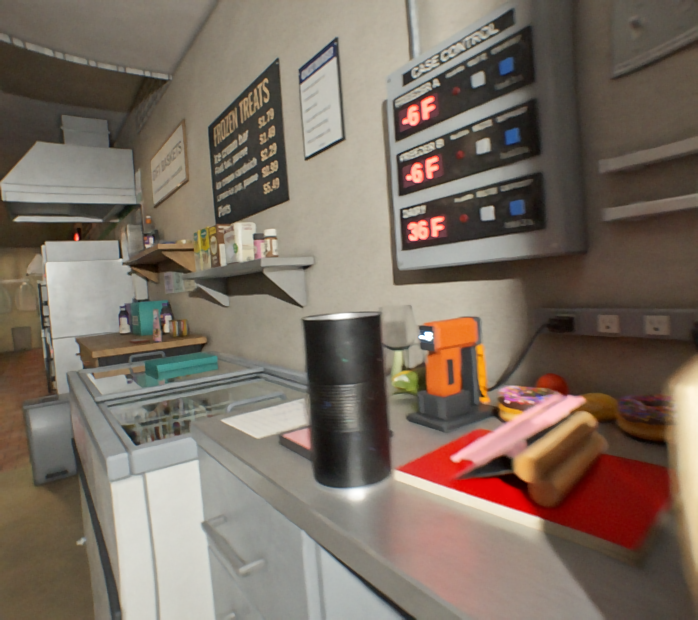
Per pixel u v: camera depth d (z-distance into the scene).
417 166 1.006
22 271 12.129
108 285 3.873
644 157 0.695
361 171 1.322
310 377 0.537
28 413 2.851
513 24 0.792
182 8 2.150
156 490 0.923
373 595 0.586
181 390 1.604
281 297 1.811
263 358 2.003
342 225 1.423
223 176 2.188
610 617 0.314
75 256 4.438
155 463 0.919
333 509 0.489
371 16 1.228
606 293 0.788
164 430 1.735
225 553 0.655
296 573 0.554
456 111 0.905
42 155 3.510
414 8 1.048
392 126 1.074
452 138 0.920
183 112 2.657
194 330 2.820
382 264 1.279
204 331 2.658
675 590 0.341
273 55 1.700
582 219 0.794
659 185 0.705
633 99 0.725
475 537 0.415
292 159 1.646
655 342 0.729
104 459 0.898
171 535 0.938
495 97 0.834
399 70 1.038
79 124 3.931
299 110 1.578
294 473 0.591
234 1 1.955
